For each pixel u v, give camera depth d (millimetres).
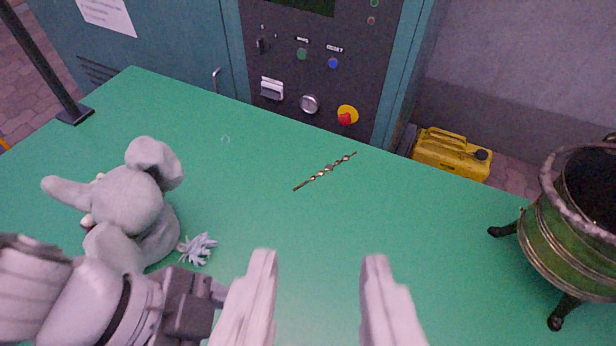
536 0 1276
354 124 983
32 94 2003
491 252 600
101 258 397
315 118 1036
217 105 830
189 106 824
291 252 588
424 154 1500
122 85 868
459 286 559
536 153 1717
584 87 1417
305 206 650
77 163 700
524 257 596
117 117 791
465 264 584
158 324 277
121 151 725
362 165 721
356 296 543
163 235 541
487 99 1626
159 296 284
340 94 926
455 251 599
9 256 213
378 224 630
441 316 528
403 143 1742
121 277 271
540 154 1711
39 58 670
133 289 267
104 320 247
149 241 521
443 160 1477
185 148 736
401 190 682
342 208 650
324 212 643
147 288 277
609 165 485
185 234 604
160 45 1110
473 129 1776
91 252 390
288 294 542
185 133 765
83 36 1264
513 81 1525
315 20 799
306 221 629
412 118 1895
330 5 756
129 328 256
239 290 126
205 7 917
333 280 559
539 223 479
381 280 134
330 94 942
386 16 720
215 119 798
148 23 1060
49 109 1925
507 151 1782
